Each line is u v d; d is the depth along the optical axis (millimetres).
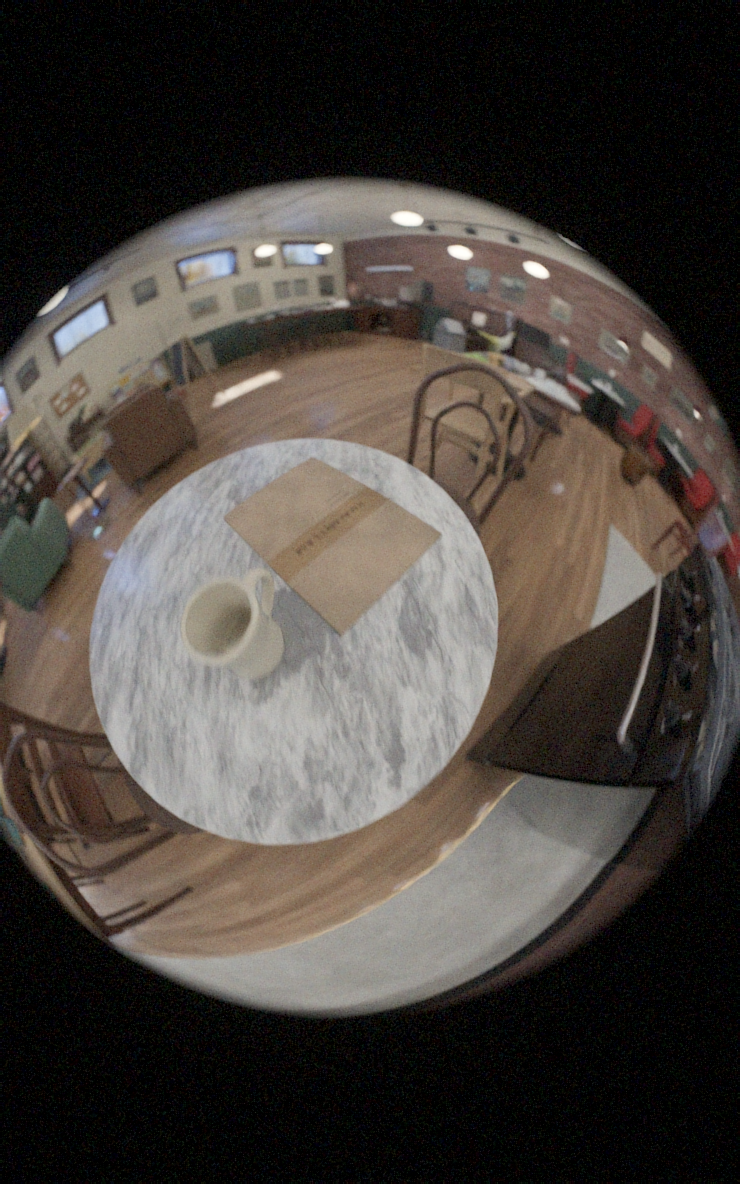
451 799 767
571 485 1504
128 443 1312
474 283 1979
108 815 375
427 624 313
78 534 1679
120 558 406
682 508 1436
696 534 1289
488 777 714
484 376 574
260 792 234
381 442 1707
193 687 292
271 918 494
